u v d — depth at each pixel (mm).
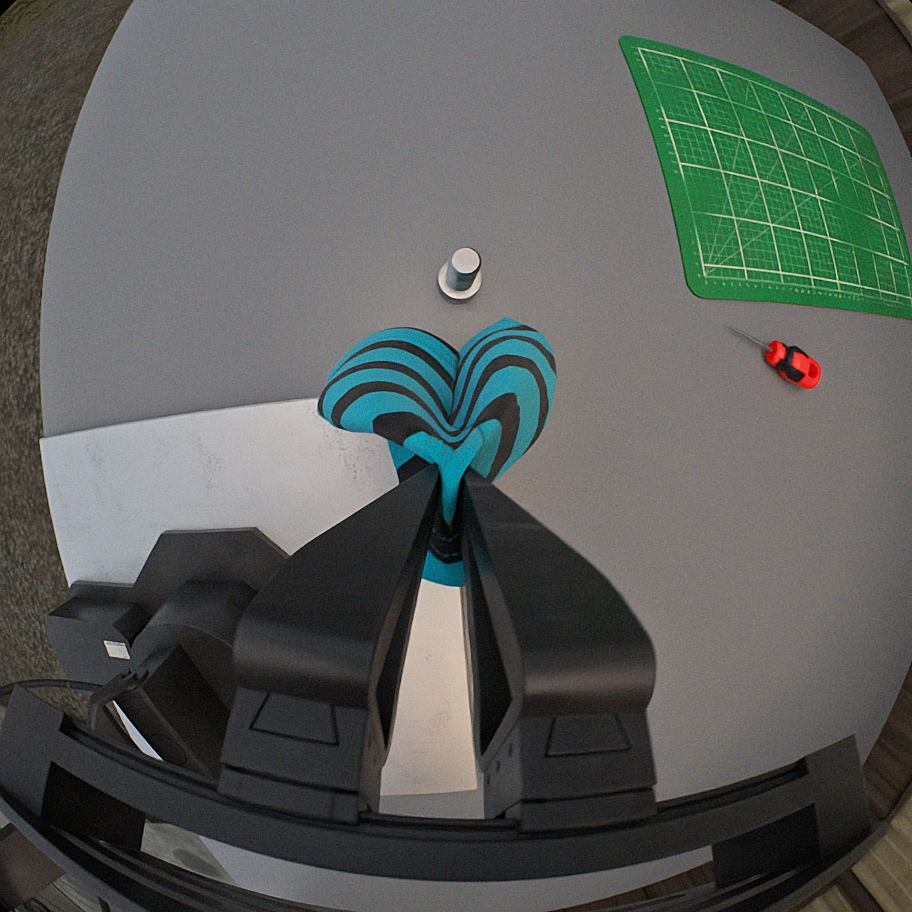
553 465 350
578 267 329
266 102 284
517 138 309
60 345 298
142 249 295
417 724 356
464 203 315
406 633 94
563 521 357
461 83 297
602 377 343
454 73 294
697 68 300
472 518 101
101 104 255
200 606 267
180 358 314
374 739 64
